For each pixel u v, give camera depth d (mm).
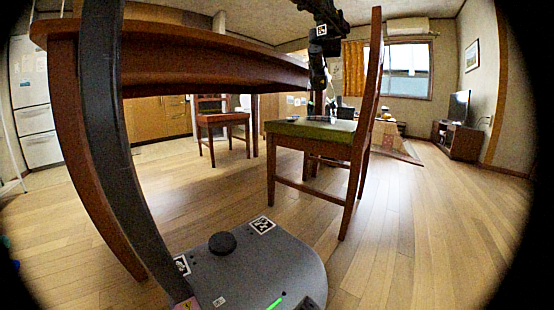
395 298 228
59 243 286
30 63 552
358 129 384
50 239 278
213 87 1022
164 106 2053
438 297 172
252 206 735
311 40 378
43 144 831
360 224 550
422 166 1025
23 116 607
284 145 597
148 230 142
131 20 184
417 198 633
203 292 210
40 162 811
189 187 897
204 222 607
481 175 662
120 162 116
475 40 731
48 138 874
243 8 2152
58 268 202
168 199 752
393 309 203
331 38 323
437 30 1367
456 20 1039
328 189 860
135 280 292
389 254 373
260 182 980
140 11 1486
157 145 1951
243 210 704
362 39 2379
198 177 1038
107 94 97
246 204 751
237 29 2978
